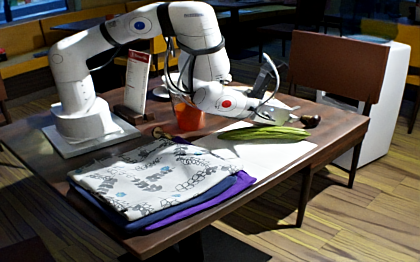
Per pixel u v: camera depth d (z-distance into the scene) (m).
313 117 0.878
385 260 1.270
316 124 0.888
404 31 1.804
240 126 0.910
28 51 3.095
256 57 3.853
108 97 1.134
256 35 4.692
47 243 1.436
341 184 1.757
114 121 0.930
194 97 0.781
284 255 1.352
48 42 3.237
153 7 0.650
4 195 1.756
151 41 2.193
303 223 1.518
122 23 0.791
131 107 0.980
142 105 0.934
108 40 0.817
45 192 1.782
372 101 1.404
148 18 0.650
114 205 0.607
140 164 0.754
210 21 0.653
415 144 2.070
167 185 0.660
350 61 1.396
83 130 0.827
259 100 0.802
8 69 2.656
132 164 0.758
